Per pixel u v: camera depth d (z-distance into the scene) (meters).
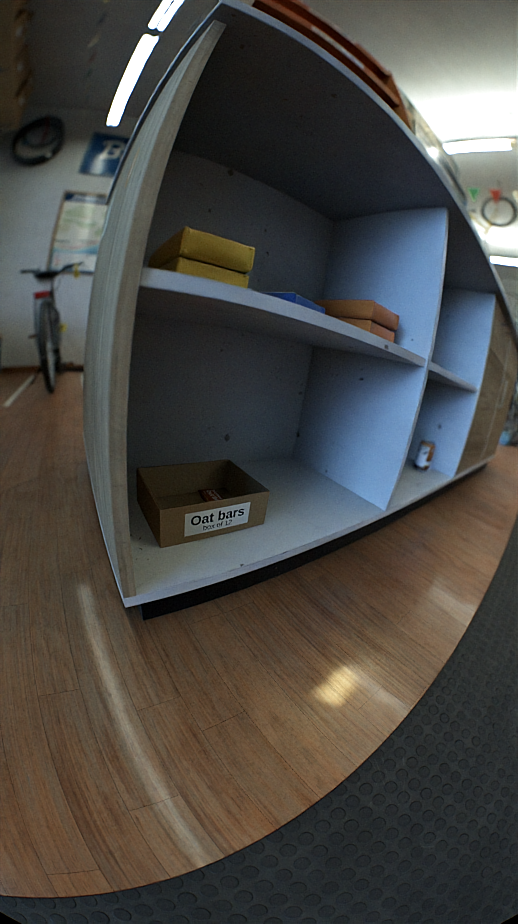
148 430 0.620
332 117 0.257
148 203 0.179
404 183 0.393
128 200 0.217
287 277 0.673
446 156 0.843
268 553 0.457
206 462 0.591
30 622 0.314
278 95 0.222
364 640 0.419
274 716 0.282
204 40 0.089
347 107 0.225
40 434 1.008
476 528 0.852
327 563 0.616
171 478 0.556
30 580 0.388
